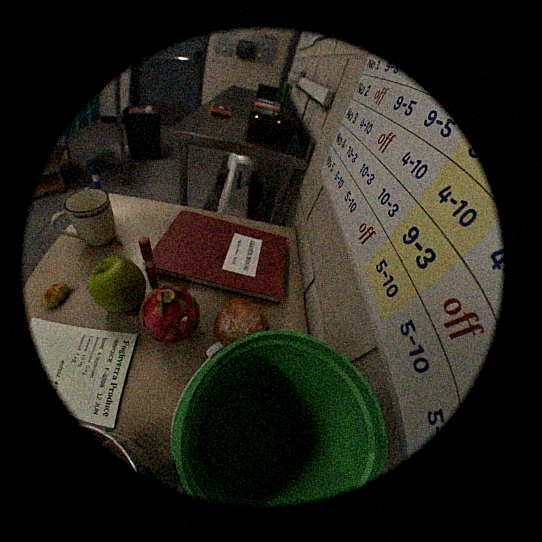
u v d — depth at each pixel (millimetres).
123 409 272
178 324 292
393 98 246
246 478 249
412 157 210
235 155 1641
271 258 518
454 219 155
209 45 2118
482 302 122
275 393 320
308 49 958
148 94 2658
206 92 2564
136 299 344
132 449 173
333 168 422
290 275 525
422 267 183
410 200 208
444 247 162
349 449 180
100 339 322
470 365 120
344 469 168
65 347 296
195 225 532
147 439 256
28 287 336
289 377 265
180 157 663
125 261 332
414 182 205
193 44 2186
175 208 592
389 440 184
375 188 273
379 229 254
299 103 961
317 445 232
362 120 327
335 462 187
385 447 147
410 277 195
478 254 131
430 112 181
